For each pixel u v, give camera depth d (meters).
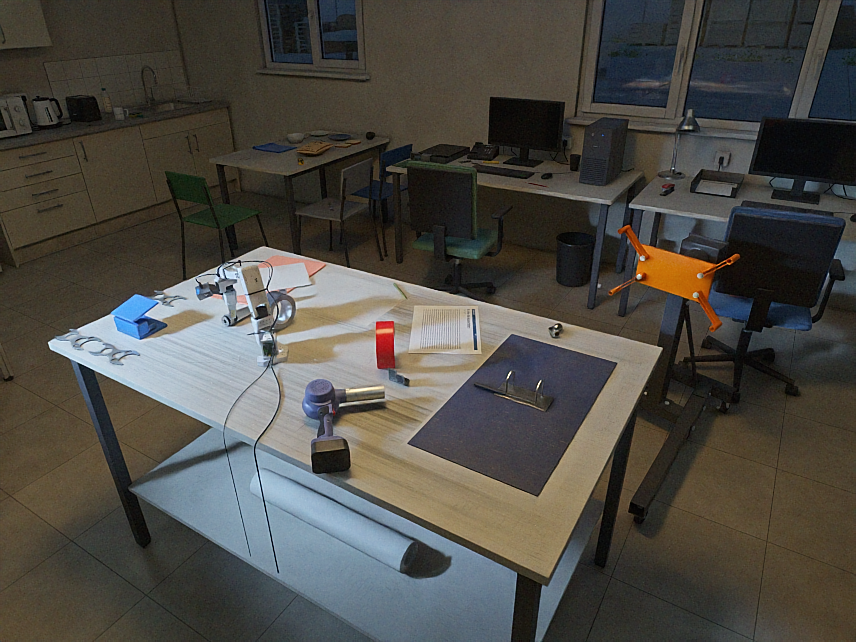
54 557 2.185
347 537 1.798
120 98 5.507
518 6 4.047
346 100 5.124
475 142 4.451
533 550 1.093
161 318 1.910
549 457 1.307
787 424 2.788
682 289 2.341
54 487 2.500
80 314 3.876
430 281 4.240
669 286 2.378
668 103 3.835
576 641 1.872
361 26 4.776
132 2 5.391
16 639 1.907
